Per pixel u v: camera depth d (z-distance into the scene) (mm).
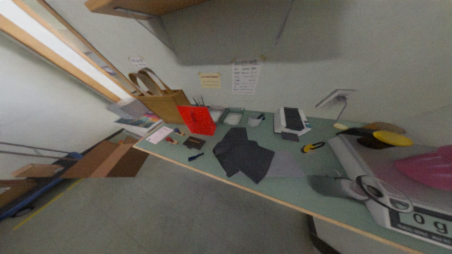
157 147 461
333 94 383
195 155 406
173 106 415
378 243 371
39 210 885
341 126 450
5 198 808
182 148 442
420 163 206
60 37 976
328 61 315
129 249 655
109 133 1555
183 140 480
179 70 536
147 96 387
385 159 257
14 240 745
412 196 198
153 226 732
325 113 490
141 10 285
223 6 280
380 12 216
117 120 694
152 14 322
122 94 1571
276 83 432
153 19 362
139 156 1116
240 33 321
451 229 180
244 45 346
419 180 211
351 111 439
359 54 281
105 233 727
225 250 615
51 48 954
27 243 725
